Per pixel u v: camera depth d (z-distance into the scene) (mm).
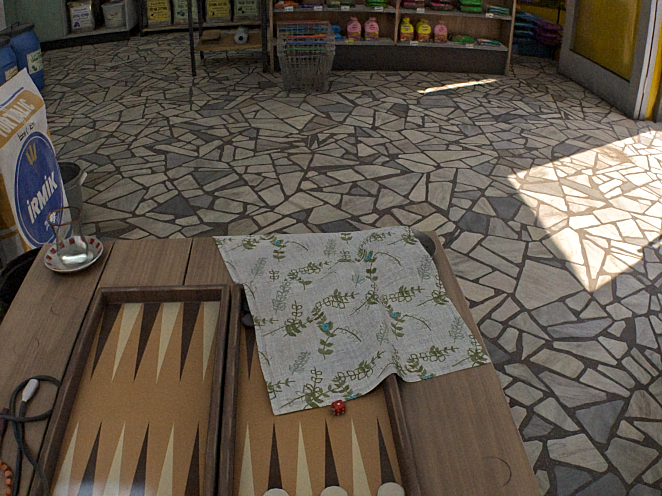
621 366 1344
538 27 3835
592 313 1530
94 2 4383
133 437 589
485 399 645
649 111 2995
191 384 659
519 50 4091
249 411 627
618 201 2112
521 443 587
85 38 4466
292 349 710
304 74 3038
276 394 638
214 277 849
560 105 3104
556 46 3815
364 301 764
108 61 3922
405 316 773
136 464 558
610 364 1354
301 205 2045
